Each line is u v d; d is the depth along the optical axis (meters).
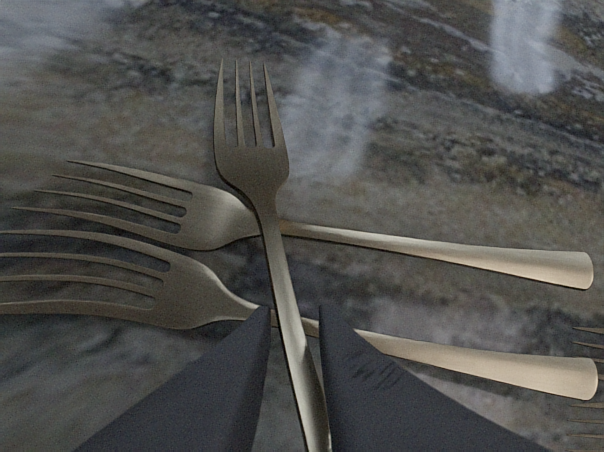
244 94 0.189
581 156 0.238
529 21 0.280
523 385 0.146
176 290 0.141
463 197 0.201
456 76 0.236
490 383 0.165
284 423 0.135
